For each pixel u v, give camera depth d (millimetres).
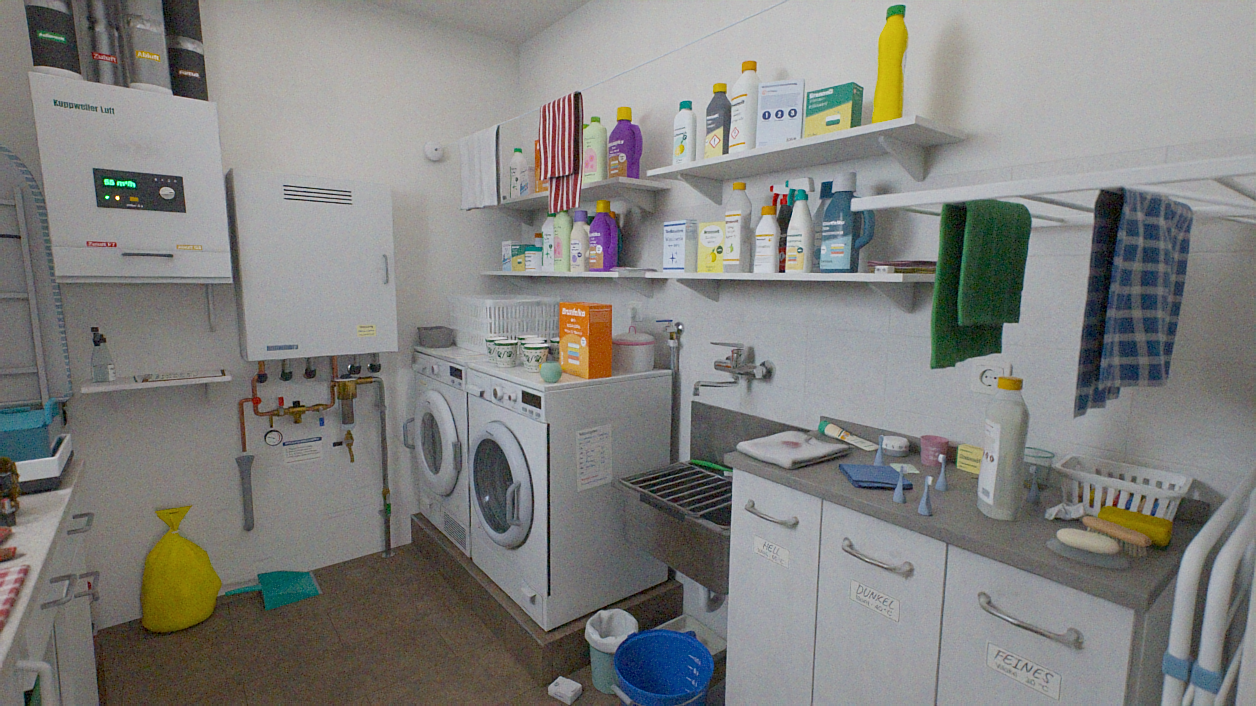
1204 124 1085
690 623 2239
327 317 2394
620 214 2440
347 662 2050
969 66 1374
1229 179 710
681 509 1711
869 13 1550
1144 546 978
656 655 1816
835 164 1654
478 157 2375
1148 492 1061
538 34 2840
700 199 2073
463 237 2928
